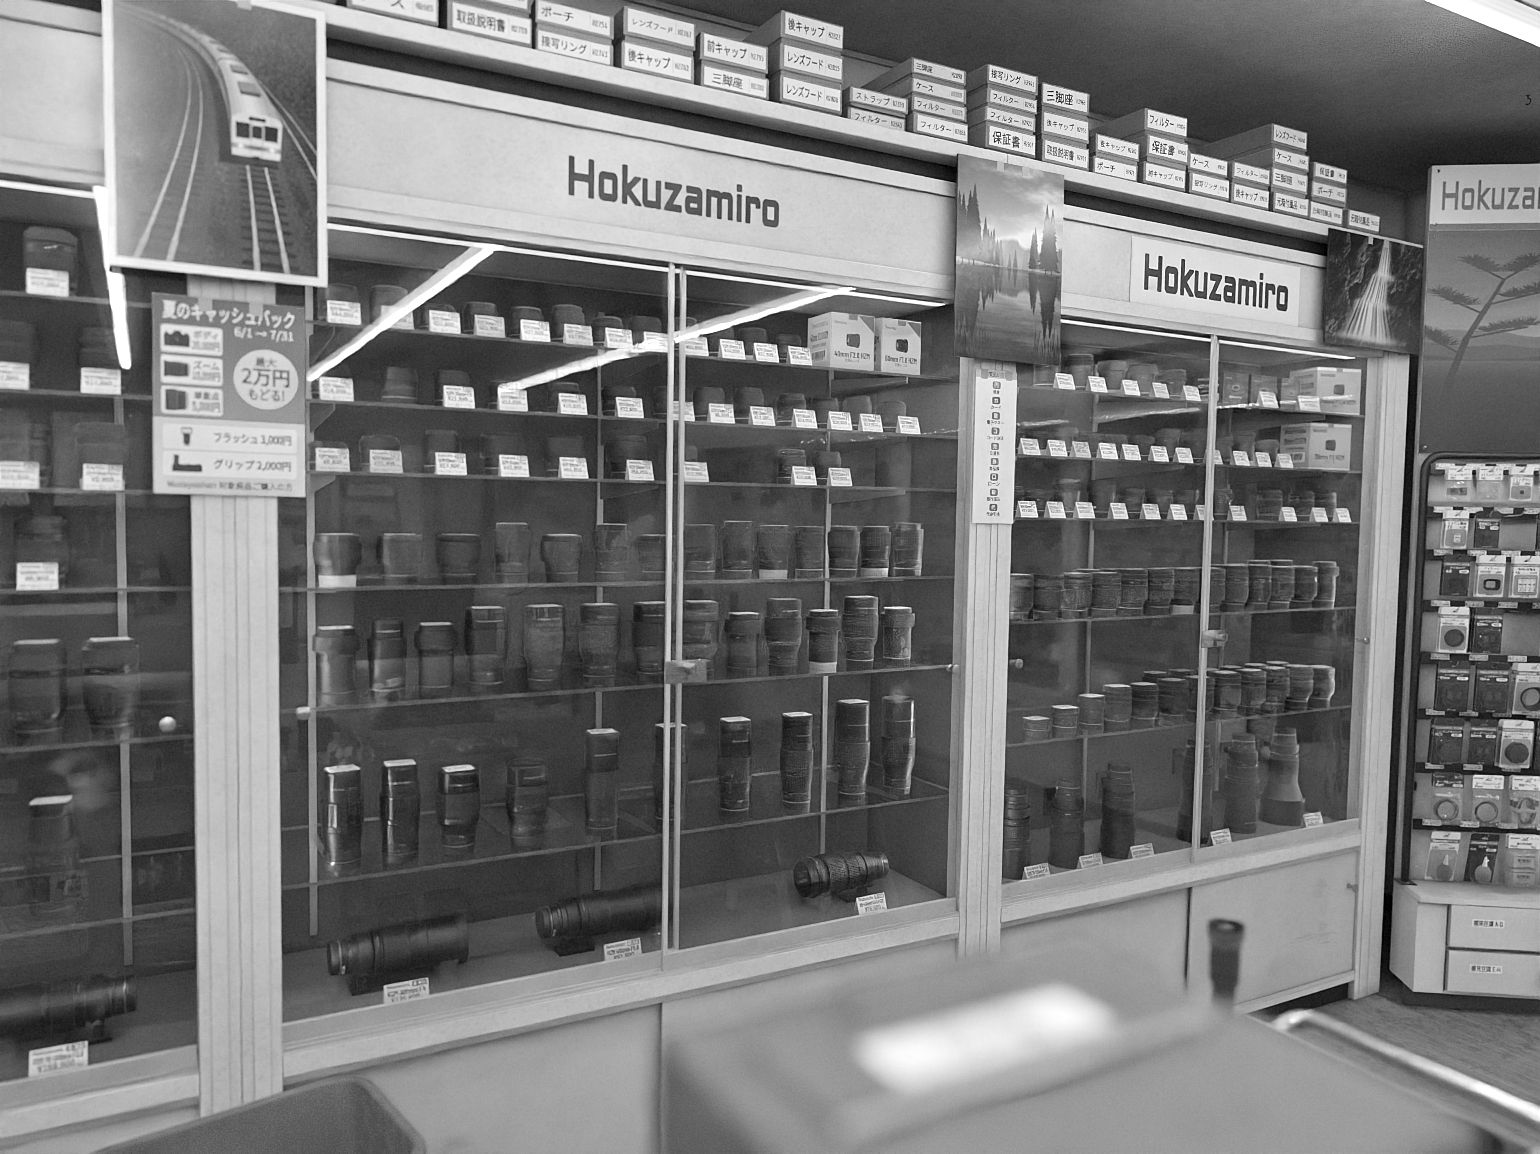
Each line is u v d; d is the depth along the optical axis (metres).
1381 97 3.006
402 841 1.983
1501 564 3.092
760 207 2.164
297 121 1.725
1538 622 3.204
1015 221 2.429
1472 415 3.190
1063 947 0.524
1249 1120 0.376
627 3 2.480
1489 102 3.029
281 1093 1.691
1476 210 3.157
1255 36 2.638
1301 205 2.930
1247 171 2.822
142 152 1.628
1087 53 2.750
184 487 1.699
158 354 1.672
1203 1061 0.417
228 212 1.686
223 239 1.685
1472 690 3.234
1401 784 3.274
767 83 2.150
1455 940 3.133
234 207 1.690
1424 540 3.196
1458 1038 3.019
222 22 1.668
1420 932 3.158
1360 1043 1.282
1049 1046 0.421
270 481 1.757
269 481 1.757
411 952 2.053
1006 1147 0.358
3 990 1.775
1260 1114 0.380
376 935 2.043
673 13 2.534
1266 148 2.893
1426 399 3.201
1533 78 2.861
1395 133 3.284
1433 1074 1.210
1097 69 2.848
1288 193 2.915
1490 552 3.174
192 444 1.701
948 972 0.467
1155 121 2.660
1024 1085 0.397
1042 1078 0.402
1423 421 3.205
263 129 1.703
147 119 1.628
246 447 1.738
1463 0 2.275
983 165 2.378
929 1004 0.454
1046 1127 0.370
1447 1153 0.367
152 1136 1.572
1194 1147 0.360
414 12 1.831
